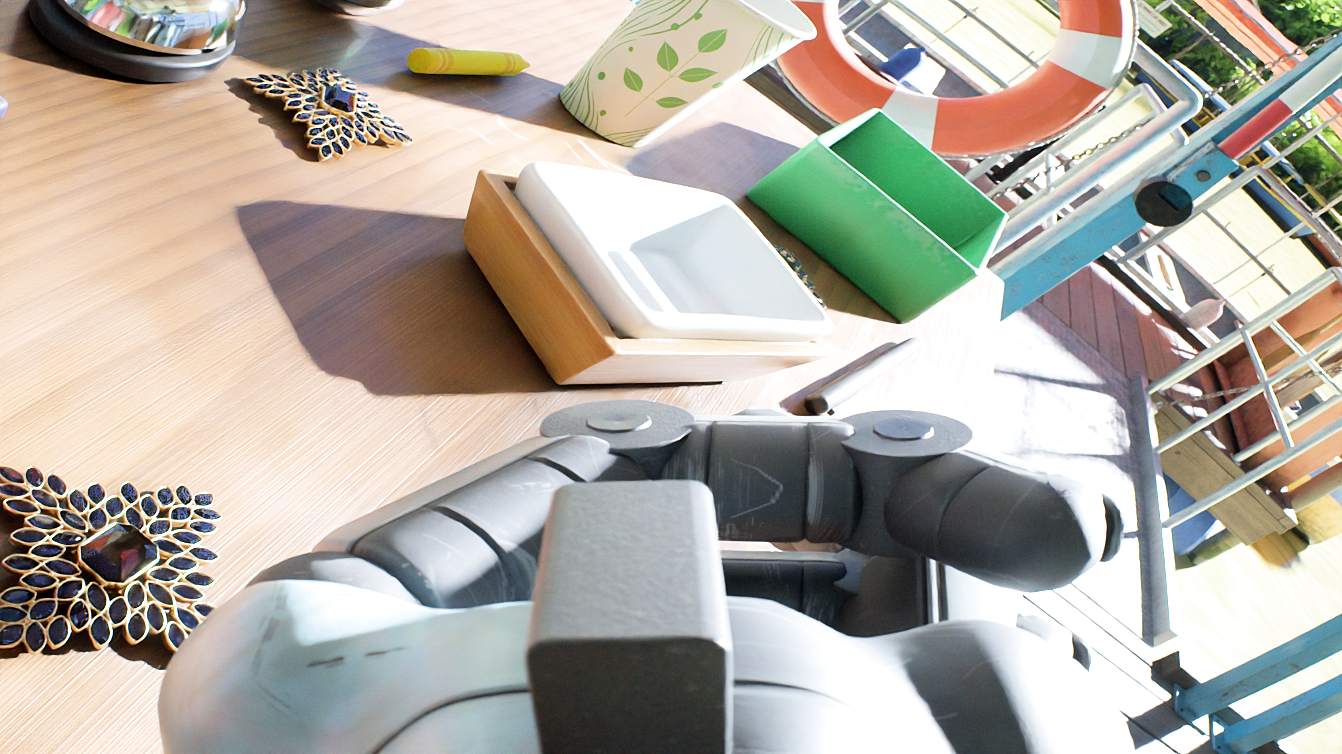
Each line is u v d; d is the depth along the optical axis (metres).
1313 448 4.137
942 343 0.652
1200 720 2.451
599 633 0.084
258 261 0.346
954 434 0.177
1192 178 1.779
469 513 0.151
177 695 0.115
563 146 0.536
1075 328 4.073
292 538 0.280
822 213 0.615
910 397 0.570
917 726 0.111
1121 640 2.495
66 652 0.216
